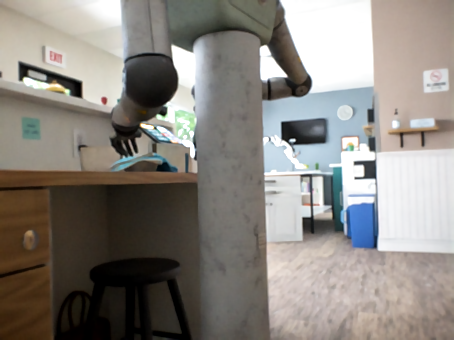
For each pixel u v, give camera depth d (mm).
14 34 4106
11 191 630
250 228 806
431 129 3535
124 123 878
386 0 3804
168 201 1573
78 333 1368
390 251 3752
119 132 992
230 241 797
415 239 3689
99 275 1178
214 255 808
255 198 816
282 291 2517
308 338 1763
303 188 8365
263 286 826
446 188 3601
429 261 3265
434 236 3636
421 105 3683
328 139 8410
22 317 640
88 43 5144
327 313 2082
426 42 3670
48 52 4461
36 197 674
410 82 3720
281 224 4543
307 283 2692
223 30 804
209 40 814
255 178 818
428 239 3652
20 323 636
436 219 3630
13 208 632
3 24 3990
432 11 3652
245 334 795
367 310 2110
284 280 2791
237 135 802
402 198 3741
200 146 836
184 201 1546
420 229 3681
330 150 8392
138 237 1627
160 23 649
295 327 1898
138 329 1424
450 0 3596
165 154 1370
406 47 3735
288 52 1199
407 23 3732
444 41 3613
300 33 5018
